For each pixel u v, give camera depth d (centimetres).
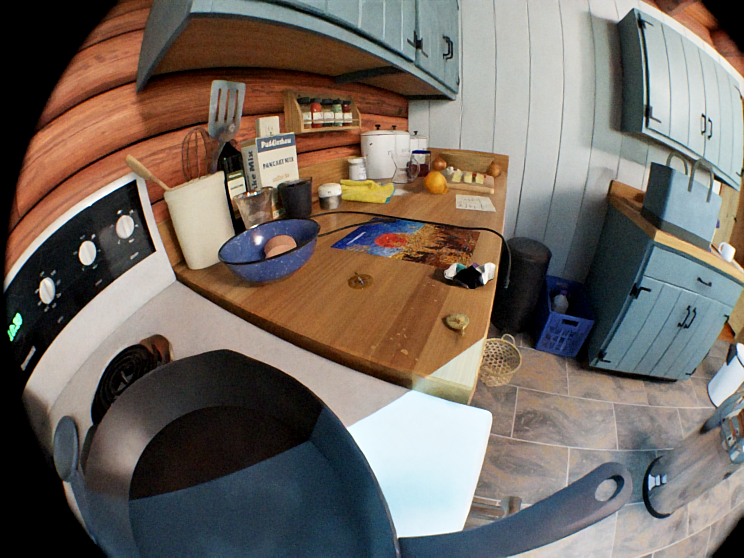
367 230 49.4
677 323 77.0
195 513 7.8
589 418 96.2
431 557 6.6
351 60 55.2
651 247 72.7
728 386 56.7
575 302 151.9
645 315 84.8
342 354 24.4
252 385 16.1
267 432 15.2
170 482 8.9
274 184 53.7
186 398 14.8
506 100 113.1
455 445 16.8
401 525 11.6
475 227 48.5
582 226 133.0
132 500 5.1
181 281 38.4
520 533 6.9
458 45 98.7
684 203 55.3
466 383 20.6
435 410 19.6
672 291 73.0
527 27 80.8
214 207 35.5
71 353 12.0
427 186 72.2
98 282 19.4
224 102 26.5
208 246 36.7
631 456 71.0
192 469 10.7
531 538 6.5
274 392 15.6
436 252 41.1
